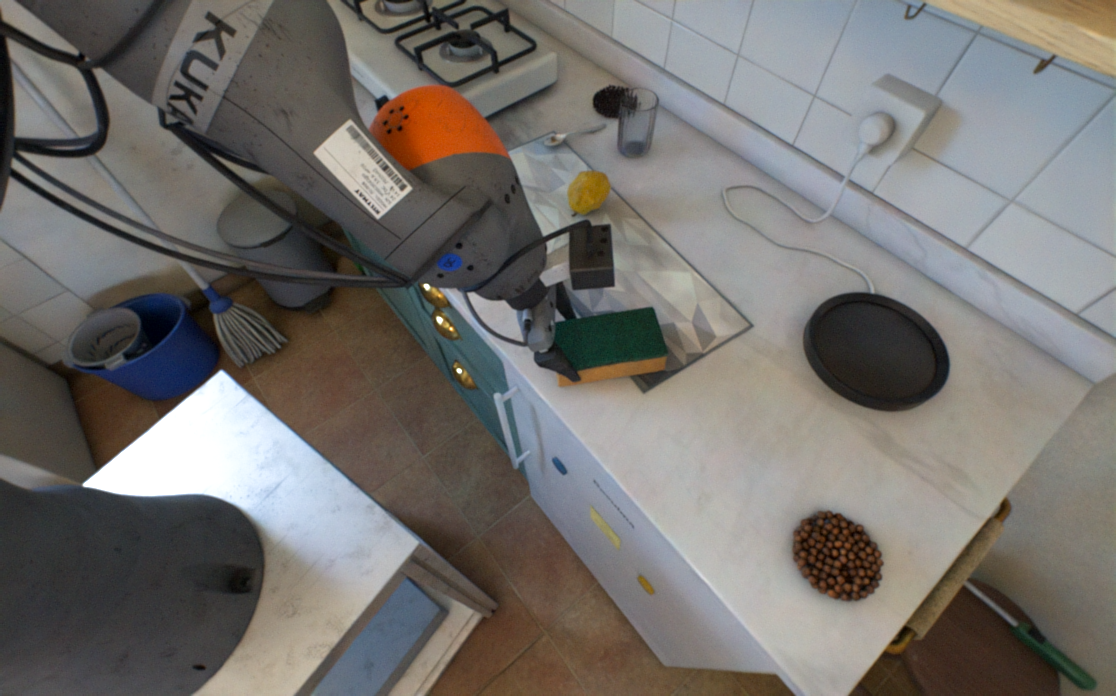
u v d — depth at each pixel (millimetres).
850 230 838
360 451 1609
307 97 345
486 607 1263
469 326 913
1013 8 399
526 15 1200
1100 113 549
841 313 734
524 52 976
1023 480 868
